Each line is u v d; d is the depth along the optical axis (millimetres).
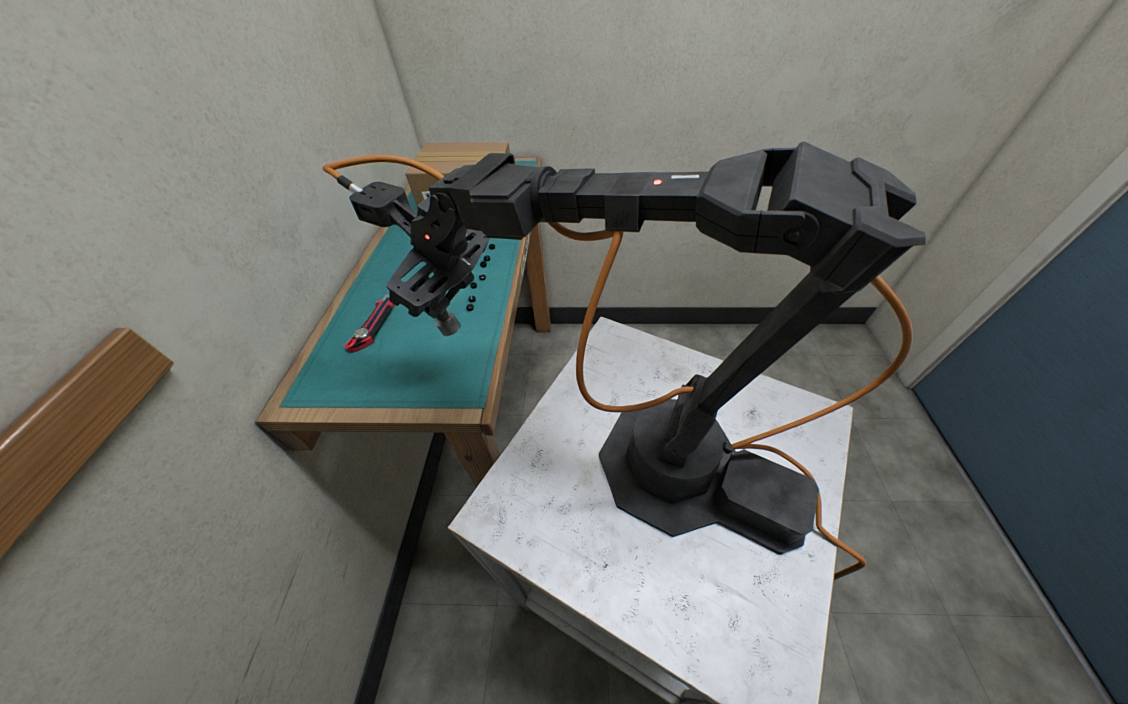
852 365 1596
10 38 356
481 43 1007
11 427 351
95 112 417
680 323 1763
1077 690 943
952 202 1309
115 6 434
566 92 1087
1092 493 966
